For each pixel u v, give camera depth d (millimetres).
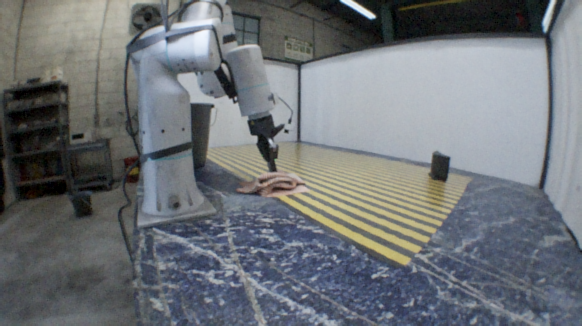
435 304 193
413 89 1072
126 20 2695
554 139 431
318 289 251
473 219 391
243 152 1314
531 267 183
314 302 228
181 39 358
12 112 1576
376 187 660
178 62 386
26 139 1929
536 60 465
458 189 607
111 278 1043
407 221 422
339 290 247
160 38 351
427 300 203
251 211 492
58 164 2279
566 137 320
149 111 381
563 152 340
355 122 1458
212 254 321
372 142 1367
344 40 6042
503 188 579
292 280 270
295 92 1887
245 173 825
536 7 1259
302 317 205
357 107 1426
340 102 1550
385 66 1189
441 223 396
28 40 1554
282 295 241
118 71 2881
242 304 223
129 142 3269
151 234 357
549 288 129
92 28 2330
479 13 3345
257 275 278
